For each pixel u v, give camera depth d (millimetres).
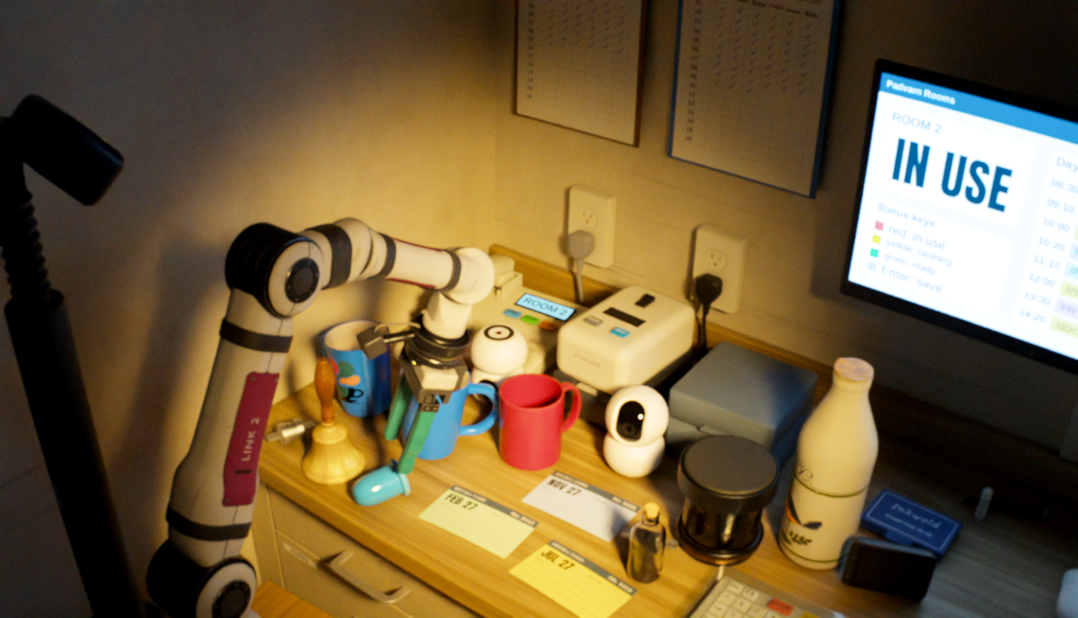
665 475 1325
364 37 1368
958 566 1169
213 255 1279
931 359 1342
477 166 1659
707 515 1148
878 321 1372
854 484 1105
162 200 1187
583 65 1493
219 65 1191
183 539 881
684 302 1566
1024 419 1285
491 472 1327
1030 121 1050
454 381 1161
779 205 1401
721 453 1173
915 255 1200
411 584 1267
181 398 1306
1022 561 1172
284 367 1446
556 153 1607
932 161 1142
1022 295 1131
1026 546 1195
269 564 1496
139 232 1174
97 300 1154
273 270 851
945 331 1314
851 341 1411
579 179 1599
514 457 1325
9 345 1072
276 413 1426
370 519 1242
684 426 1322
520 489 1298
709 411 1288
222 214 1270
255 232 877
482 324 1579
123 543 934
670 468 1338
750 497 1113
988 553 1187
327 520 1276
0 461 1102
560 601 1127
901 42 1203
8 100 983
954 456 1351
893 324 1360
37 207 1051
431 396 1163
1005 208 1106
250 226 886
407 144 1508
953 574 1158
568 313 1583
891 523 1214
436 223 1621
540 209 1672
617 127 1499
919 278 1208
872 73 1243
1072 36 1069
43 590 1202
